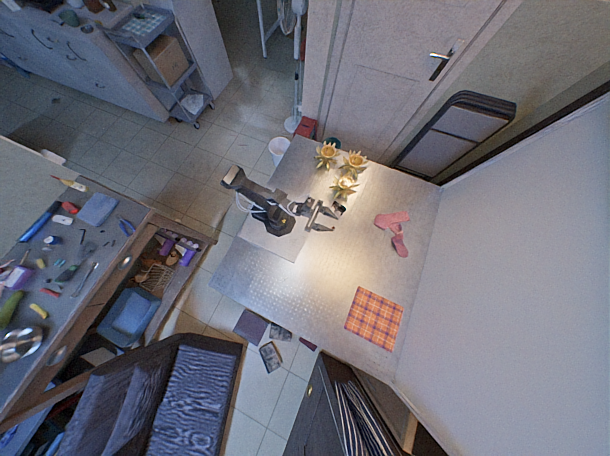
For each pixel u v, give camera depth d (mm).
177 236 1567
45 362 744
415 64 1050
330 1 964
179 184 1941
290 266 885
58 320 724
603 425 294
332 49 1153
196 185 1933
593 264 378
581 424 313
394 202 977
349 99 1399
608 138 443
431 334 665
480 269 600
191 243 1531
